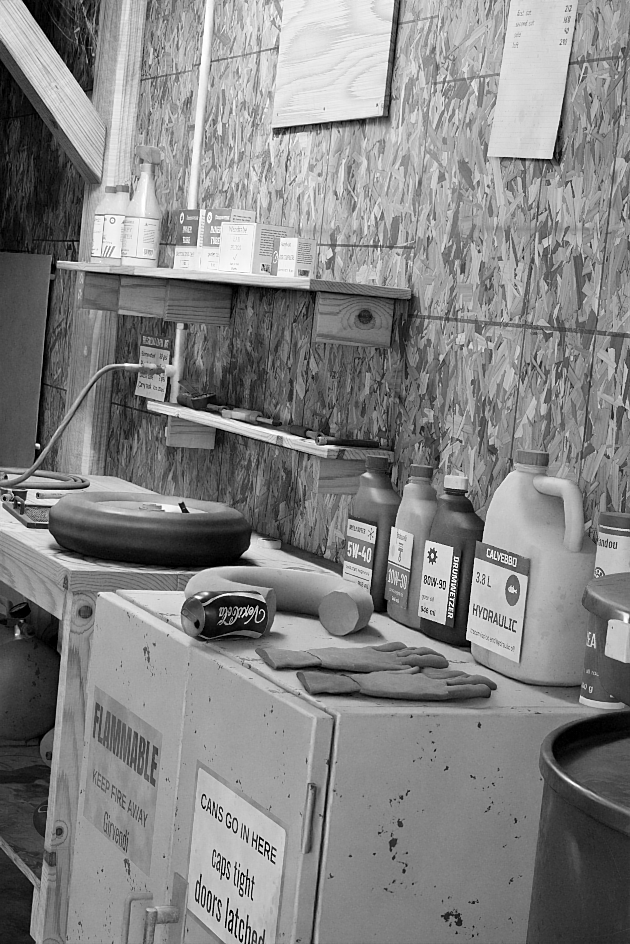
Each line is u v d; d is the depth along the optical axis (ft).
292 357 12.505
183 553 10.722
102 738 9.160
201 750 7.997
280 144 12.875
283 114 12.752
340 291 10.804
